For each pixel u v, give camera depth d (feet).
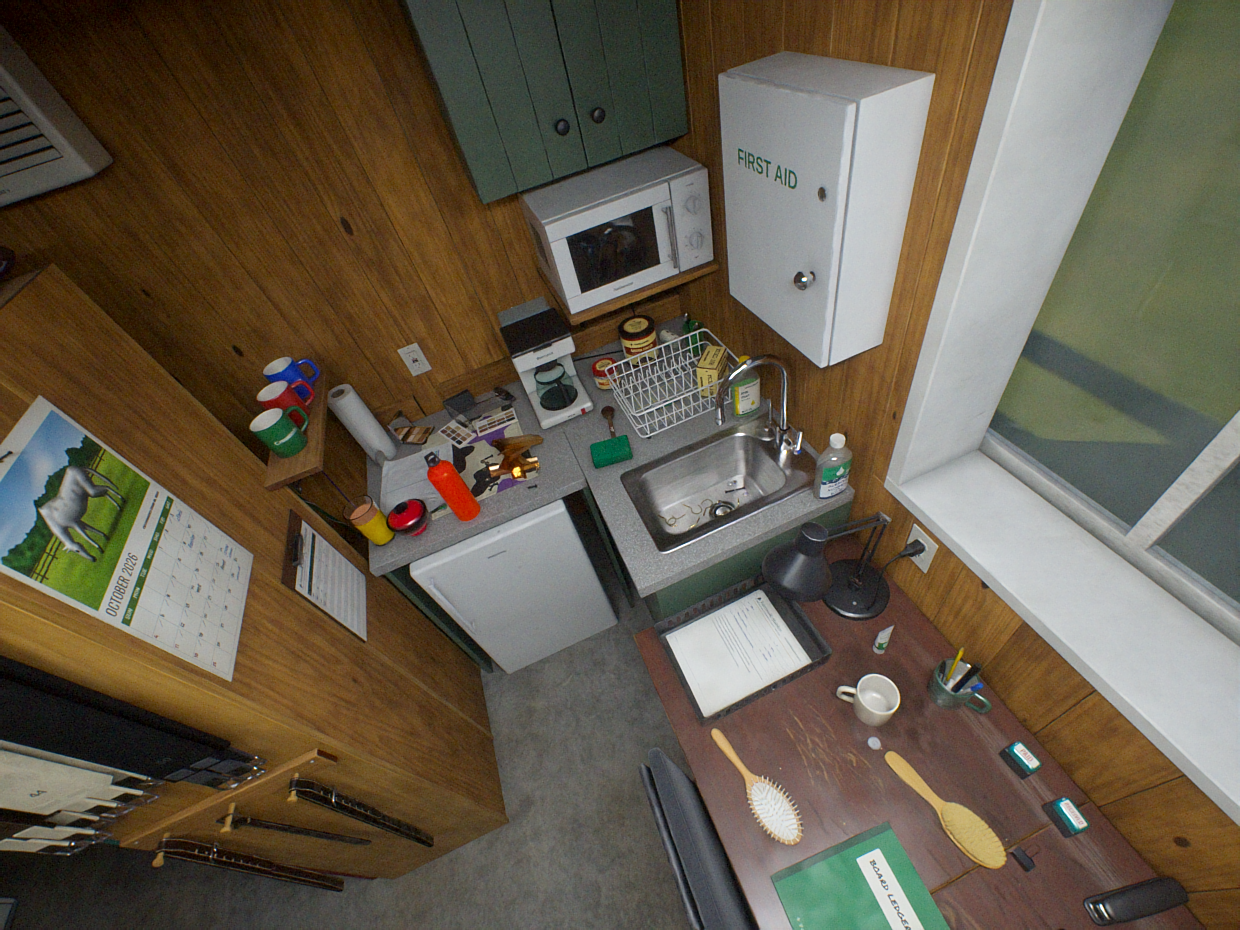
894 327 3.158
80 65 3.584
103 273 4.369
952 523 3.482
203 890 5.945
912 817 3.251
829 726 3.683
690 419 5.332
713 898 2.843
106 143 3.879
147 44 3.638
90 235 4.182
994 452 3.748
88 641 2.173
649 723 6.242
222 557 3.127
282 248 4.730
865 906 2.984
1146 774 2.721
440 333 5.795
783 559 3.206
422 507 4.883
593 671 6.807
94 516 2.412
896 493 3.815
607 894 5.222
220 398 5.378
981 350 3.024
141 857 6.319
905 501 3.750
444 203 4.975
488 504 5.077
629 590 7.511
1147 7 1.951
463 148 3.913
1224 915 2.605
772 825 3.322
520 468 5.222
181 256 4.492
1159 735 2.535
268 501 3.879
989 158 2.190
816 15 2.755
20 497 2.119
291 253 4.781
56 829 2.606
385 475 5.658
